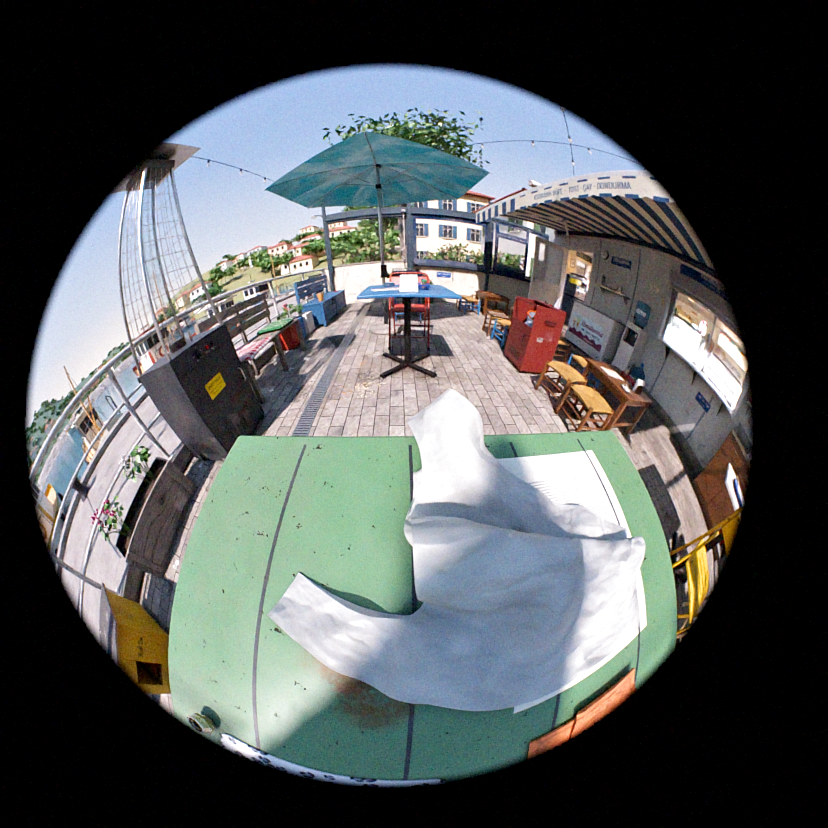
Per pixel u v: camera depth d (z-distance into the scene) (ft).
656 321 3.075
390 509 0.650
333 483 0.728
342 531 0.596
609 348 6.243
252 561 0.493
